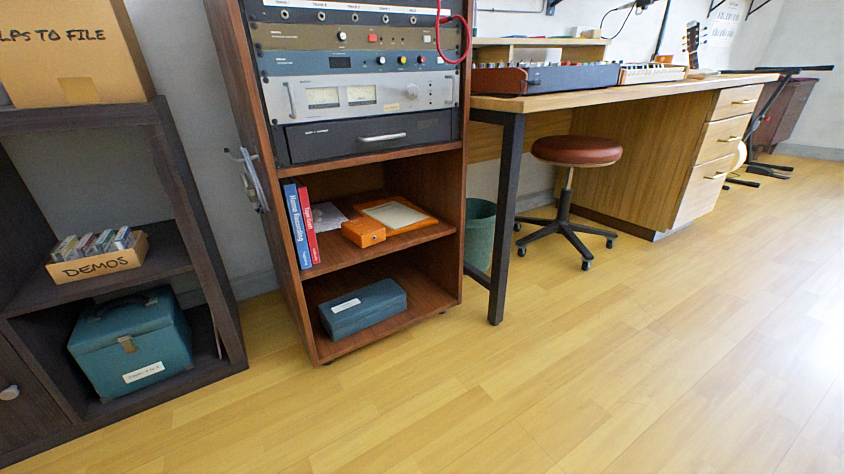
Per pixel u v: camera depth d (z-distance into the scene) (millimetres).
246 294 1345
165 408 919
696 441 797
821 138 2871
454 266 1146
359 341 1024
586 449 786
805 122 2922
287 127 696
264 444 820
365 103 765
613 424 839
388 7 713
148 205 1081
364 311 1045
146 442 835
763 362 997
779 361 999
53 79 621
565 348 1066
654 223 1627
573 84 942
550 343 1087
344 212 1219
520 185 1986
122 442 838
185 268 834
